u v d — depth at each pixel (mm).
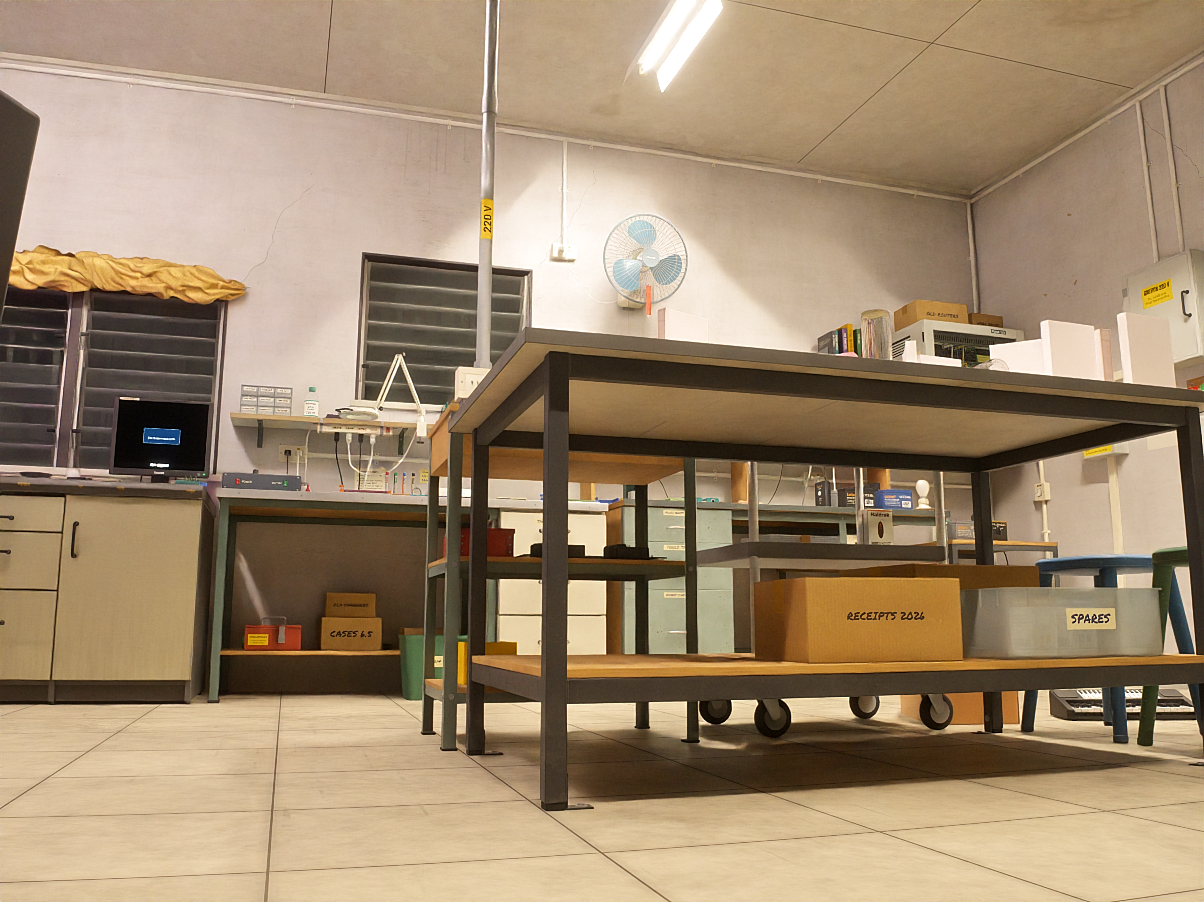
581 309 4820
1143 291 4291
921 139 5030
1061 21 3999
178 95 4414
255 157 4472
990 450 2576
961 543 4532
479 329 2353
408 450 4462
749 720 2974
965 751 2208
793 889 1065
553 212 4861
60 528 3357
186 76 4420
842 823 1421
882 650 1784
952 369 1825
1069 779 1786
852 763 2038
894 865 1166
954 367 1827
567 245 4823
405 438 4467
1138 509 4395
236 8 3938
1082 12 3934
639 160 5049
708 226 5103
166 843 1261
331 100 4616
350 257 4527
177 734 2499
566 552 1594
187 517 3486
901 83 4503
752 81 4503
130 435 3871
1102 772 1861
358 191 4589
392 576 4351
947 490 5271
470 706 2180
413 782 1792
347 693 4062
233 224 4395
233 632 4121
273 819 1434
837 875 1123
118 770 1874
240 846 1255
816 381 1787
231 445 4241
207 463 3940
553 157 4910
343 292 4492
